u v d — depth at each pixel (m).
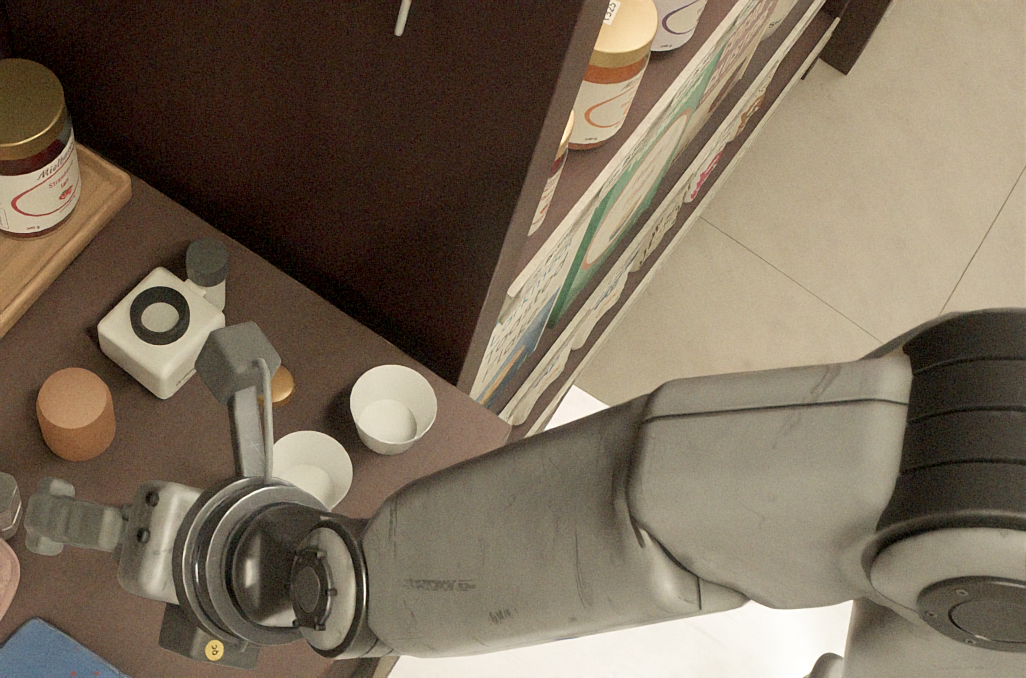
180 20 0.833
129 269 0.970
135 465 0.931
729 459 0.327
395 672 0.948
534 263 0.942
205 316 0.916
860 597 0.345
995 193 2.011
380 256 0.918
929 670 0.364
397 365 0.911
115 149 1.030
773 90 1.877
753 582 0.355
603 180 0.961
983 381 0.286
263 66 0.820
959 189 2.011
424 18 0.691
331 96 0.802
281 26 0.774
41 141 0.869
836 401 0.312
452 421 0.940
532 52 0.661
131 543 0.595
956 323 0.296
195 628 0.595
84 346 0.955
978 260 1.977
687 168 1.435
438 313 0.930
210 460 0.932
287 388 0.939
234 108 0.880
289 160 0.891
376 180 0.846
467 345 0.940
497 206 0.788
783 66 1.889
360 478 0.929
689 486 0.333
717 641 0.954
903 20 2.099
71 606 0.906
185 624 0.603
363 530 0.494
